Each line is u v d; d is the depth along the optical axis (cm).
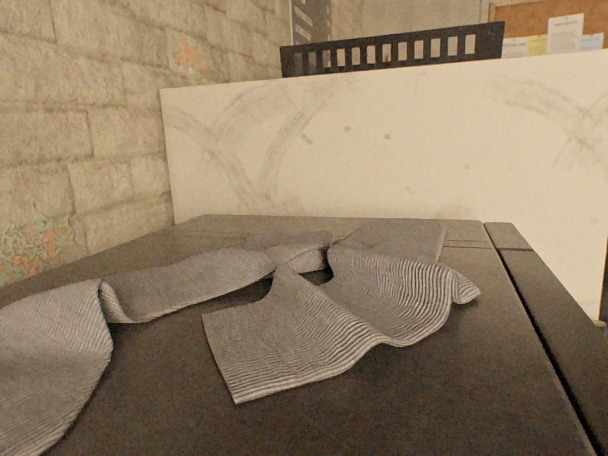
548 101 48.9
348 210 59.1
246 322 21.8
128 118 58.9
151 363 18.8
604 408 15.0
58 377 17.4
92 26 52.8
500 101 50.4
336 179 58.6
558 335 20.2
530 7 206.9
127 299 25.5
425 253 32.6
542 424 14.0
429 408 15.0
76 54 50.6
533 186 51.3
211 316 22.7
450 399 15.4
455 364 17.7
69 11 49.5
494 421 14.2
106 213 55.9
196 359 19.0
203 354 19.4
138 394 16.6
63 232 49.3
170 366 18.5
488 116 51.1
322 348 18.5
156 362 18.9
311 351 18.5
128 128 59.0
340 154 57.6
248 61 95.8
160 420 15.0
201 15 76.4
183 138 64.5
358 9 221.3
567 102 48.4
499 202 52.9
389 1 226.6
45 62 46.4
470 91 51.1
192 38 74.2
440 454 12.9
